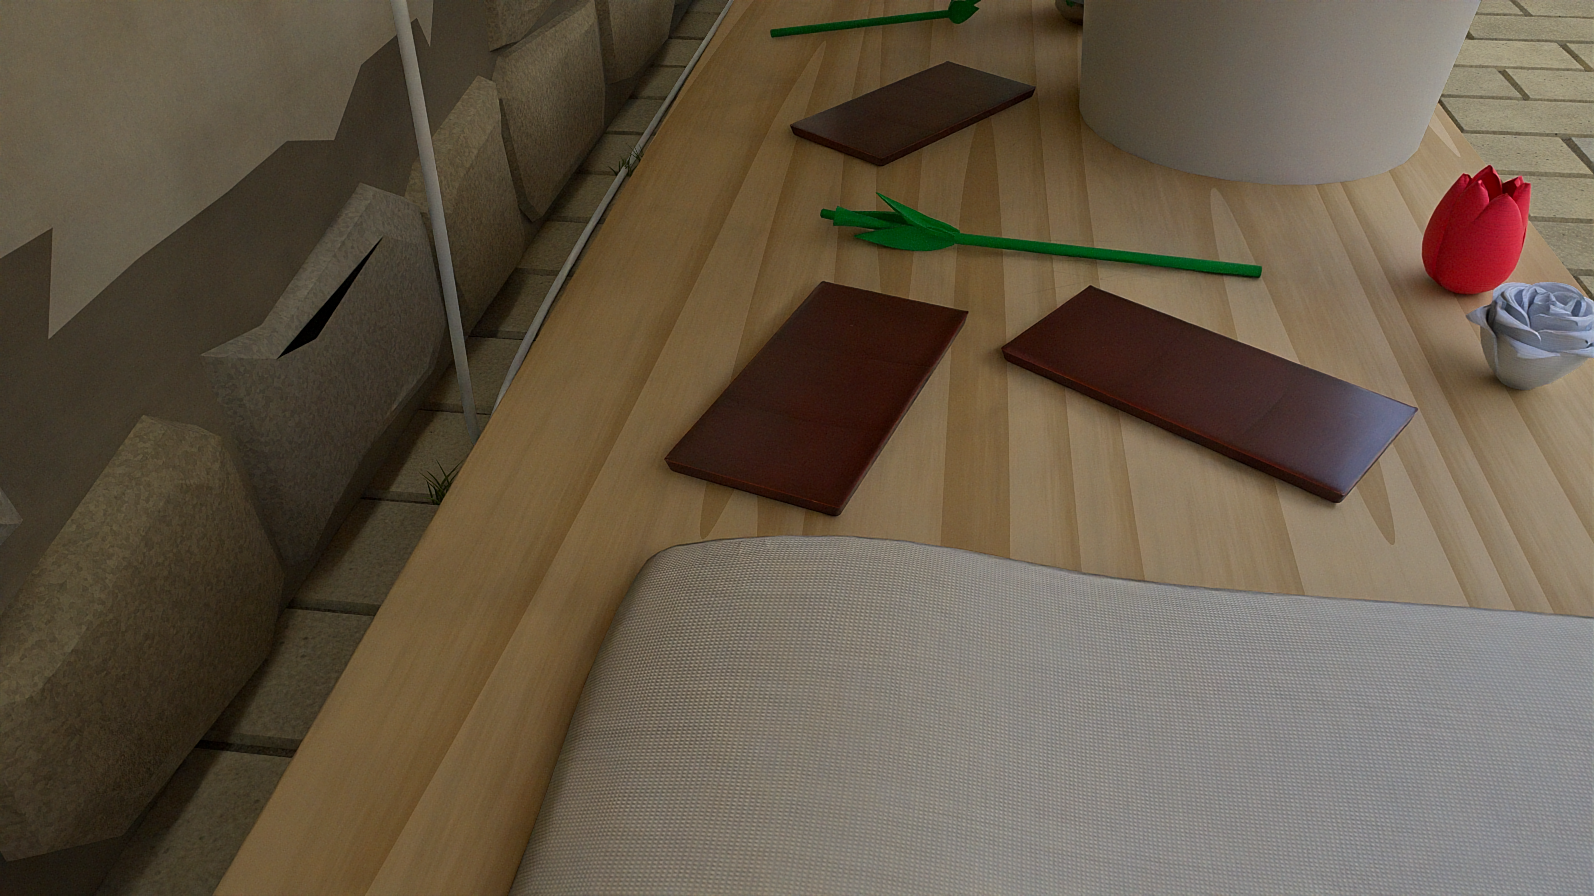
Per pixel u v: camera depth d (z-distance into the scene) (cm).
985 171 70.2
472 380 87.3
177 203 54.7
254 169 60.7
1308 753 34.7
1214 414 49.3
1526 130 122.5
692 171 70.5
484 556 43.8
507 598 42.1
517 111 95.6
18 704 46.3
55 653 47.9
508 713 37.9
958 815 32.7
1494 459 48.0
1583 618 39.6
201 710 58.0
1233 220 64.9
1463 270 56.5
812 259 61.7
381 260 73.3
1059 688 36.4
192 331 57.7
